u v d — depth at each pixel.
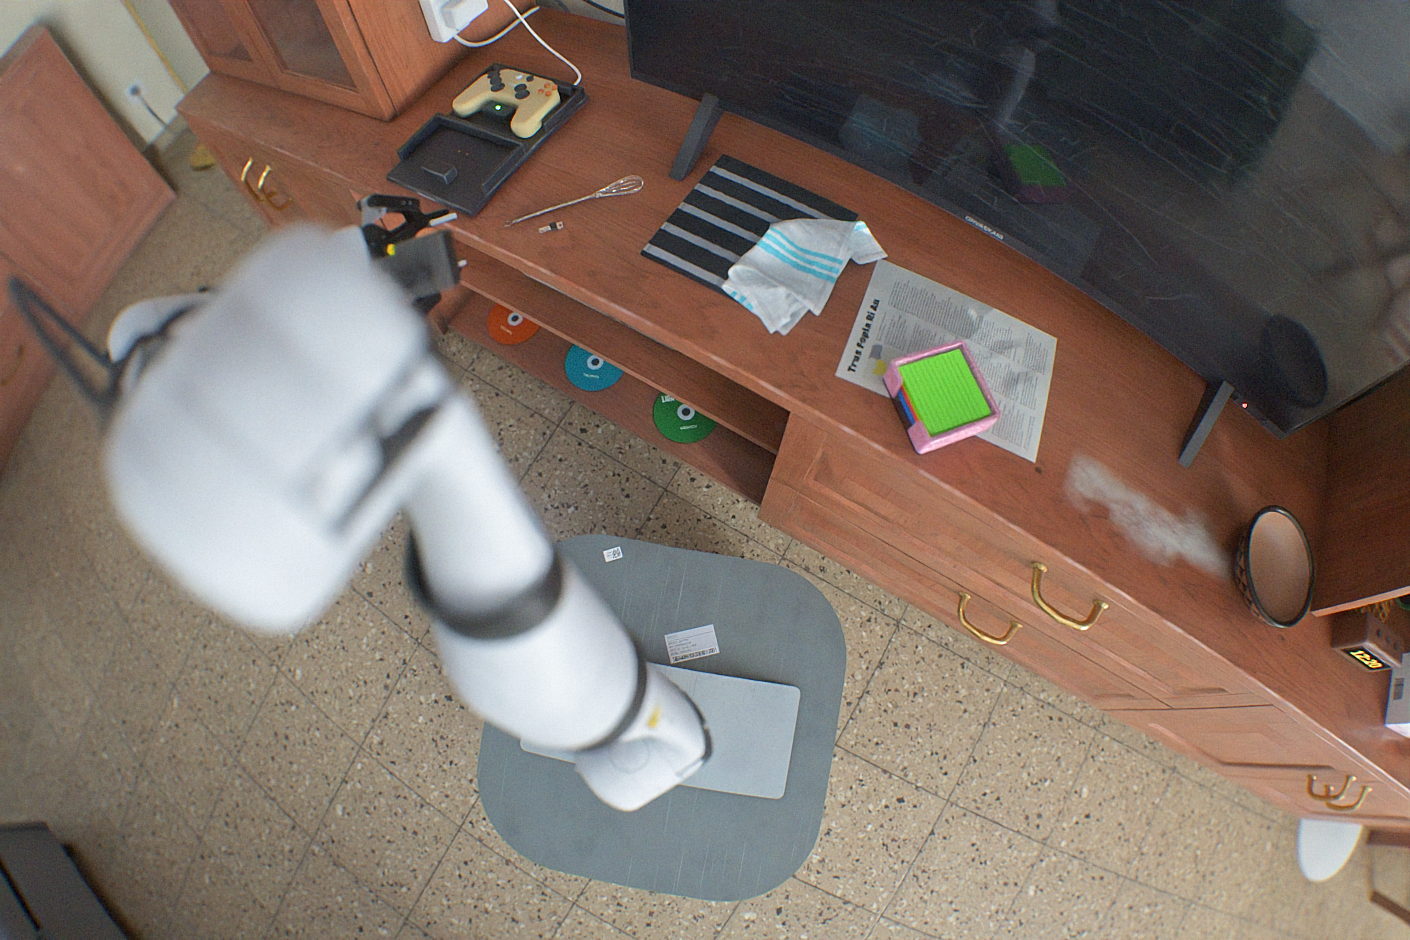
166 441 0.116
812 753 0.774
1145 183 0.468
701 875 0.718
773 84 0.627
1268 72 0.295
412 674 1.067
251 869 0.903
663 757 0.465
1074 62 0.413
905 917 0.942
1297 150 0.326
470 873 0.952
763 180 0.736
